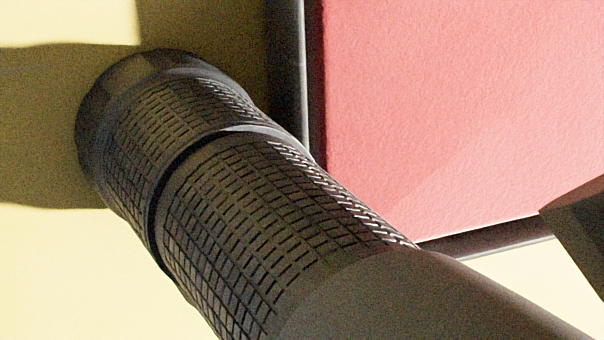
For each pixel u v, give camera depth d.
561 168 0.208
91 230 0.187
